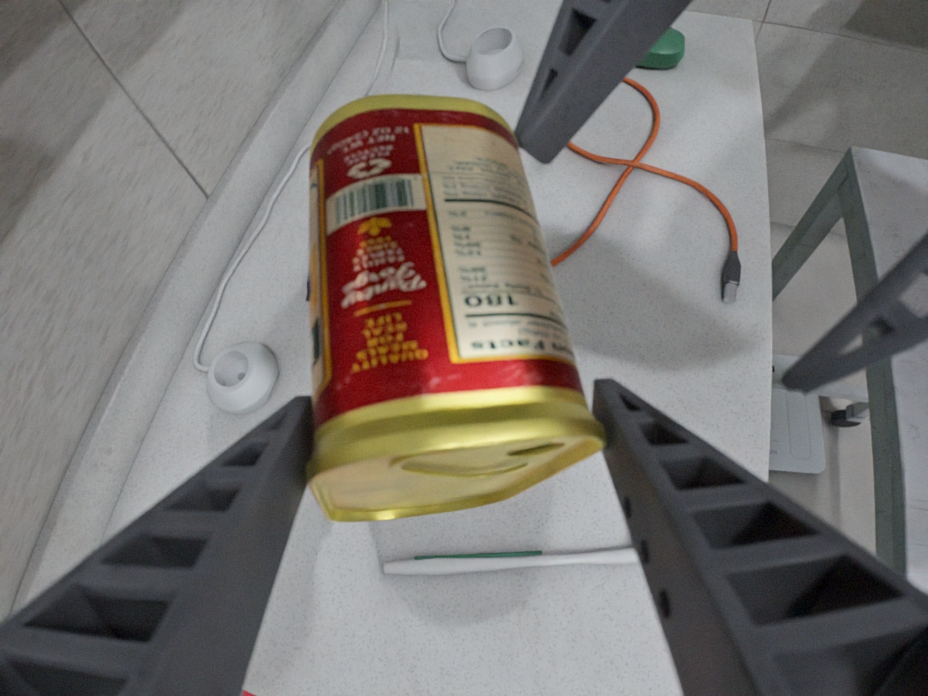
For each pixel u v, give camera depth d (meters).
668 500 0.067
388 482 0.112
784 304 1.271
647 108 0.469
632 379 0.354
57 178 0.281
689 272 0.385
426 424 0.076
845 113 1.007
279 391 0.385
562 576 0.304
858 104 0.975
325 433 0.083
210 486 0.080
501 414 0.079
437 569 0.306
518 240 0.097
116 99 0.309
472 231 0.094
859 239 0.459
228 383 0.385
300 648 0.302
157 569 0.060
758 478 0.069
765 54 0.957
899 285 0.058
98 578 0.058
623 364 0.359
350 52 0.569
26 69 0.242
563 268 0.401
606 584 0.298
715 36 0.509
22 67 0.240
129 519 0.353
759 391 0.337
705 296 0.374
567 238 0.413
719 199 0.406
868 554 0.053
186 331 0.409
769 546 0.057
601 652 0.282
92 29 0.275
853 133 1.043
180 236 0.400
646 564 0.073
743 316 0.363
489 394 0.080
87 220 0.310
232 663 0.061
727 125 0.448
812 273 1.299
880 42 0.839
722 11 0.907
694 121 0.454
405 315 0.084
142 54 0.318
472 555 0.308
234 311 0.424
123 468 0.363
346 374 0.083
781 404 1.130
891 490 0.354
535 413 0.080
